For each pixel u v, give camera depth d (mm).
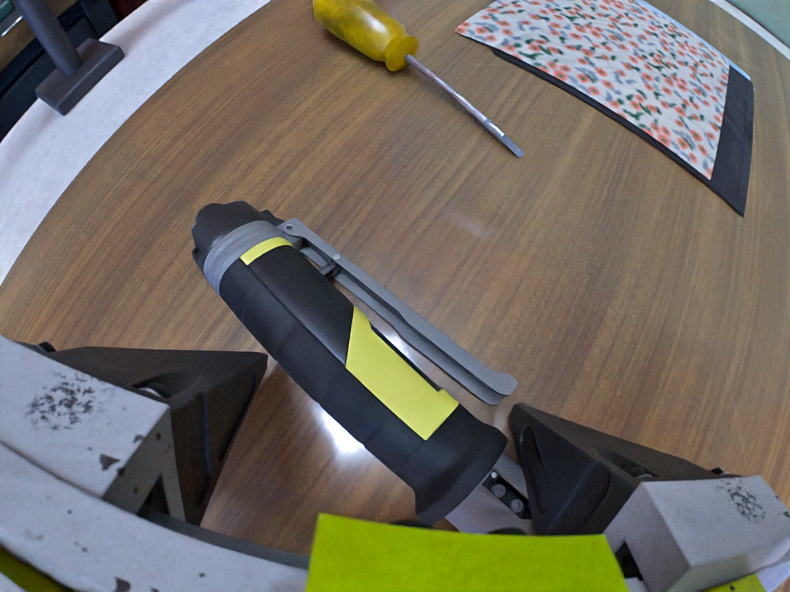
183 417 57
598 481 70
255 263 118
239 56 192
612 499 63
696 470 69
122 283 144
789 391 125
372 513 117
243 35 199
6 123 334
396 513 117
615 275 145
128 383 57
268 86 181
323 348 108
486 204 155
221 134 170
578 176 161
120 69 199
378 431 101
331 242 149
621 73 183
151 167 165
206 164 164
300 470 122
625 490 60
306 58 188
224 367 87
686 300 141
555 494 83
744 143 172
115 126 179
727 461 117
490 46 192
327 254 136
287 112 173
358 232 151
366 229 151
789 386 126
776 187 165
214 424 74
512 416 122
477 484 92
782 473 112
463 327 138
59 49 166
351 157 163
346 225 152
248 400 102
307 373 108
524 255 147
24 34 261
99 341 136
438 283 144
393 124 170
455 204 155
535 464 99
